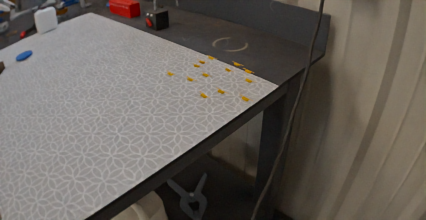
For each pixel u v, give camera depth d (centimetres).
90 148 39.5
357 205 85.7
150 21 80.1
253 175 120.7
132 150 39.5
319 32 66.3
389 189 73.7
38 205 29.8
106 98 50.8
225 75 57.3
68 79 57.3
